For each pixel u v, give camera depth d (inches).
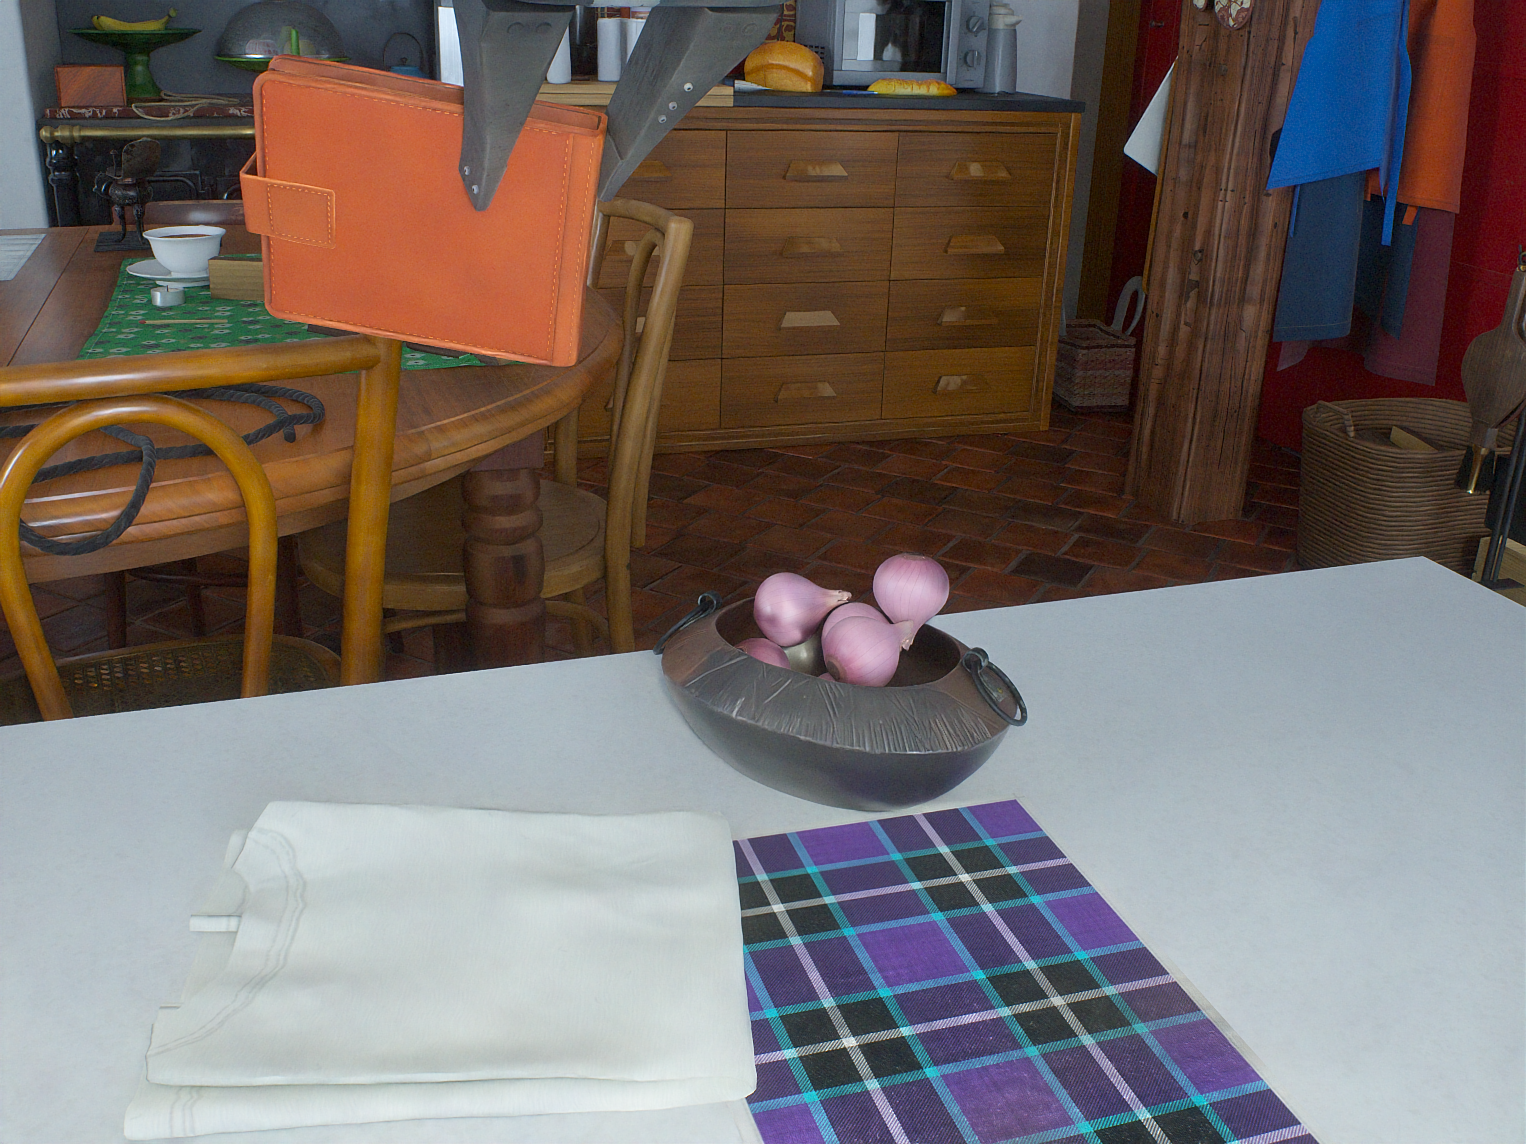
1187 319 126.99
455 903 25.19
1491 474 102.36
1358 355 142.36
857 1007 23.44
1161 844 28.55
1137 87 174.41
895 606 30.01
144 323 61.42
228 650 58.73
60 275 71.46
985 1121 21.08
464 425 49.59
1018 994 23.87
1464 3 115.18
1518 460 99.63
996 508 132.99
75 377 35.97
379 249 19.33
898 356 149.35
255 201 18.87
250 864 26.16
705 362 142.96
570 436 79.01
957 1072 22.06
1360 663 36.90
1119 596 40.60
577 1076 21.14
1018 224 147.98
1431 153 118.31
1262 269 123.41
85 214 118.58
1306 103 117.87
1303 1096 21.89
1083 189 188.28
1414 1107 21.69
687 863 26.26
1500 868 28.03
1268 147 119.71
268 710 32.49
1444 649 37.90
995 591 114.14
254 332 60.59
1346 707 34.51
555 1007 22.83
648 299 138.72
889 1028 22.98
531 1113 20.92
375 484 42.96
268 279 19.74
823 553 120.73
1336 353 145.49
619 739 31.85
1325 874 27.70
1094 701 34.39
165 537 42.79
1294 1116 21.32
